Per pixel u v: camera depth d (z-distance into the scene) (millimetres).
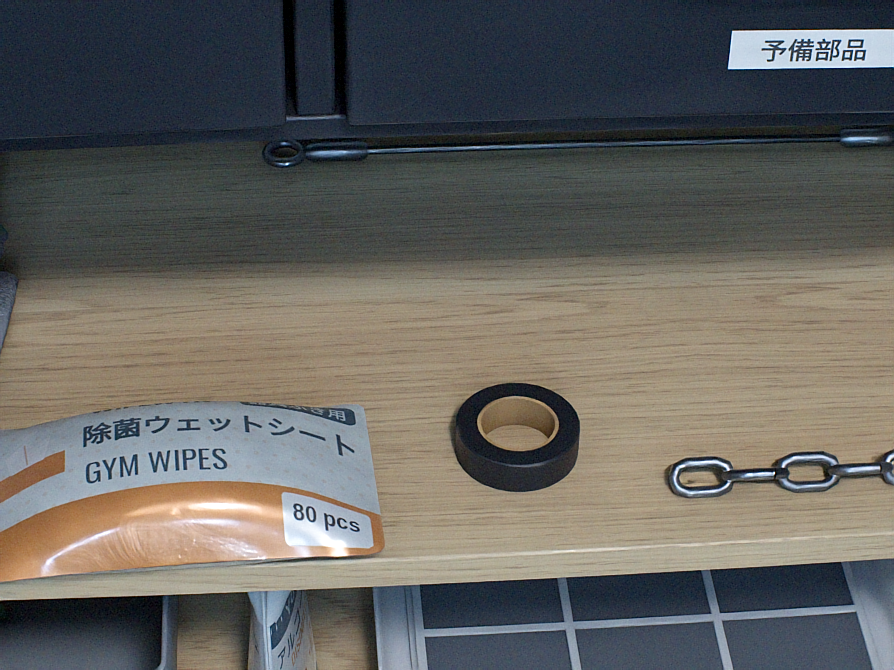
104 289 1145
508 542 1001
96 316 1127
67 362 1097
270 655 1162
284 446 990
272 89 795
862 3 791
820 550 1013
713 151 1262
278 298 1142
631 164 1249
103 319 1125
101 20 768
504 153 1255
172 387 1083
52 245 1176
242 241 1182
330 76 808
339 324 1126
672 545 1002
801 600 1338
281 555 968
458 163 1246
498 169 1242
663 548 1002
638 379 1096
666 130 1278
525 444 1055
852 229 1203
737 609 1331
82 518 956
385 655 1299
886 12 794
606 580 1350
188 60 783
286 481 975
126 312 1130
